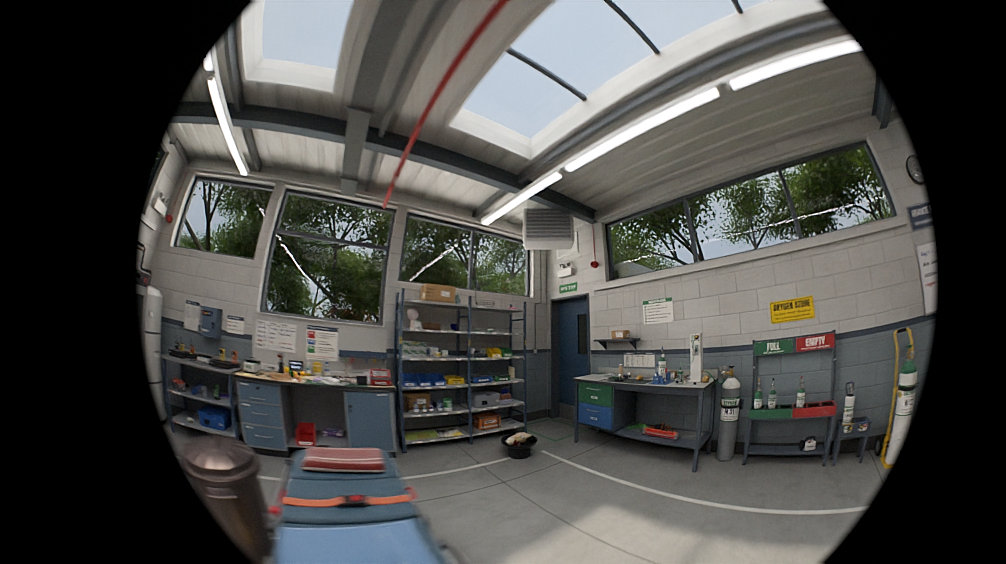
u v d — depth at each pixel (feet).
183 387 2.863
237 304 5.865
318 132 5.595
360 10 2.834
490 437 10.854
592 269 13.278
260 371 5.716
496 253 51.153
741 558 2.107
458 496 5.766
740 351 7.333
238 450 1.855
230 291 5.689
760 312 6.960
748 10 2.767
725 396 6.912
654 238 20.782
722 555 2.427
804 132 5.333
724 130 6.667
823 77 2.932
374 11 3.031
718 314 8.204
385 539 1.433
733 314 7.751
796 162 6.047
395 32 3.289
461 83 5.708
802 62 2.384
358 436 6.818
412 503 2.218
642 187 10.994
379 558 1.168
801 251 5.906
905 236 2.470
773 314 6.559
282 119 4.800
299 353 7.327
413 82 5.394
